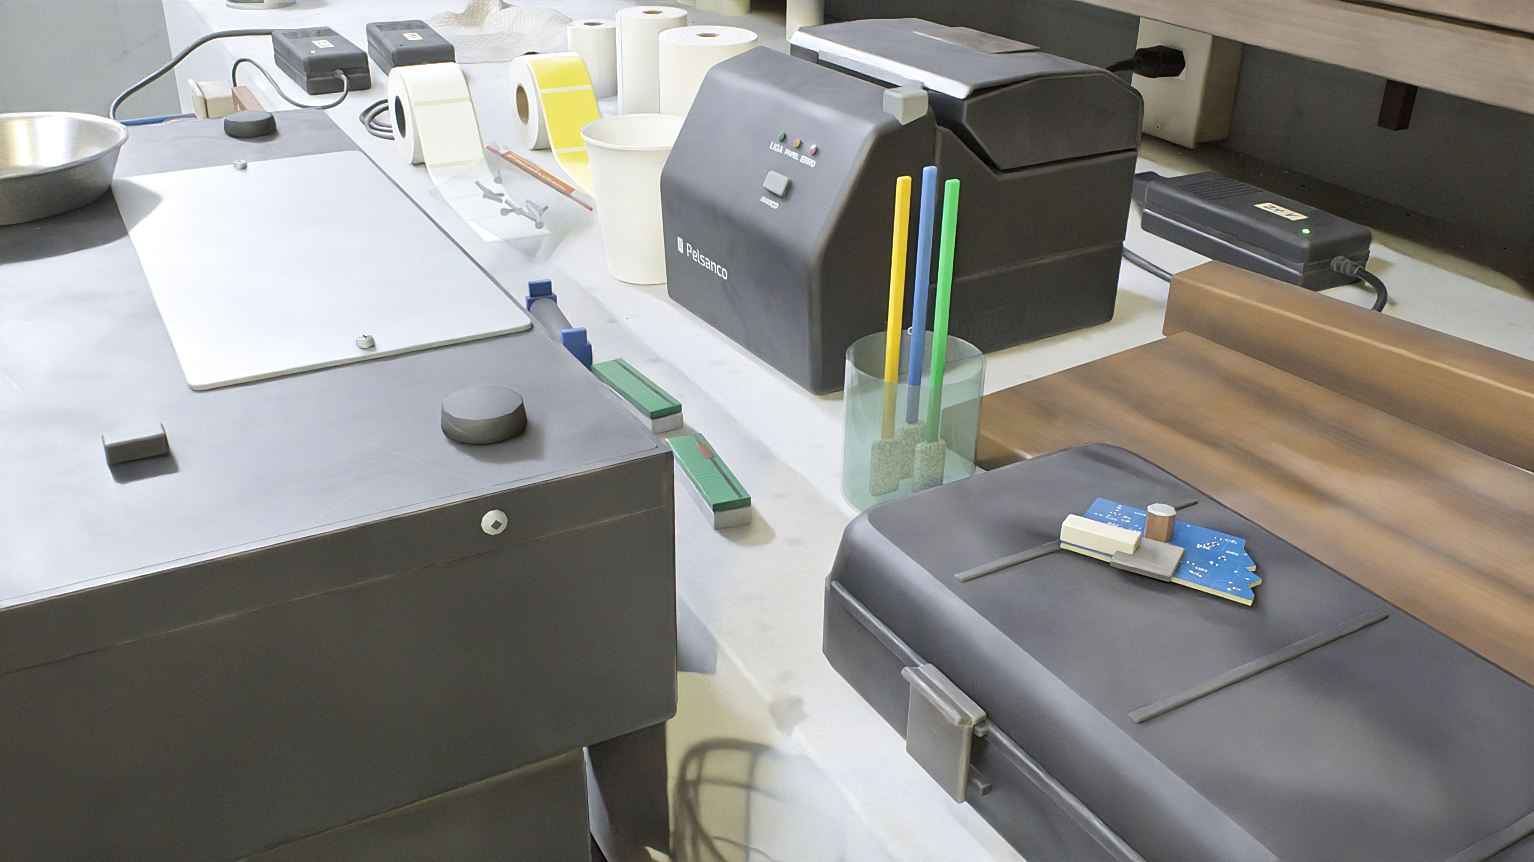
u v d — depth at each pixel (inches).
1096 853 13.35
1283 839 11.91
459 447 13.97
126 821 12.72
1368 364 24.30
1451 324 28.39
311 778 13.52
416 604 13.26
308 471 13.48
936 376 20.29
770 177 24.23
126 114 73.41
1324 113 37.16
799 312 23.89
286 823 13.60
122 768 12.47
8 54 69.65
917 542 16.24
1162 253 32.09
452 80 36.89
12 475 13.33
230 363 15.58
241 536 12.38
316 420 14.48
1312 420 22.68
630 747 22.90
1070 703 13.64
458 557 13.25
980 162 24.15
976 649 14.68
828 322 23.75
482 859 15.44
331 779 13.64
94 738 12.21
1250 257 30.52
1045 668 14.07
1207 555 15.81
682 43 37.63
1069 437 22.01
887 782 15.72
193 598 12.09
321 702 13.21
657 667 15.11
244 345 16.04
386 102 43.40
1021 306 26.15
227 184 21.70
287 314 16.91
